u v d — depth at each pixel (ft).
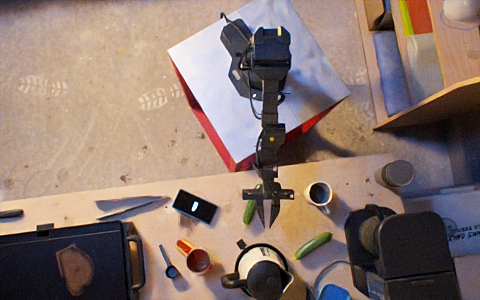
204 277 4.812
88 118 8.125
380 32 7.686
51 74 8.255
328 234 4.771
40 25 8.405
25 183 7.937
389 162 5.012
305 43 5.097
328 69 5.049
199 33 5.114
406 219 3.833
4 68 8.271
